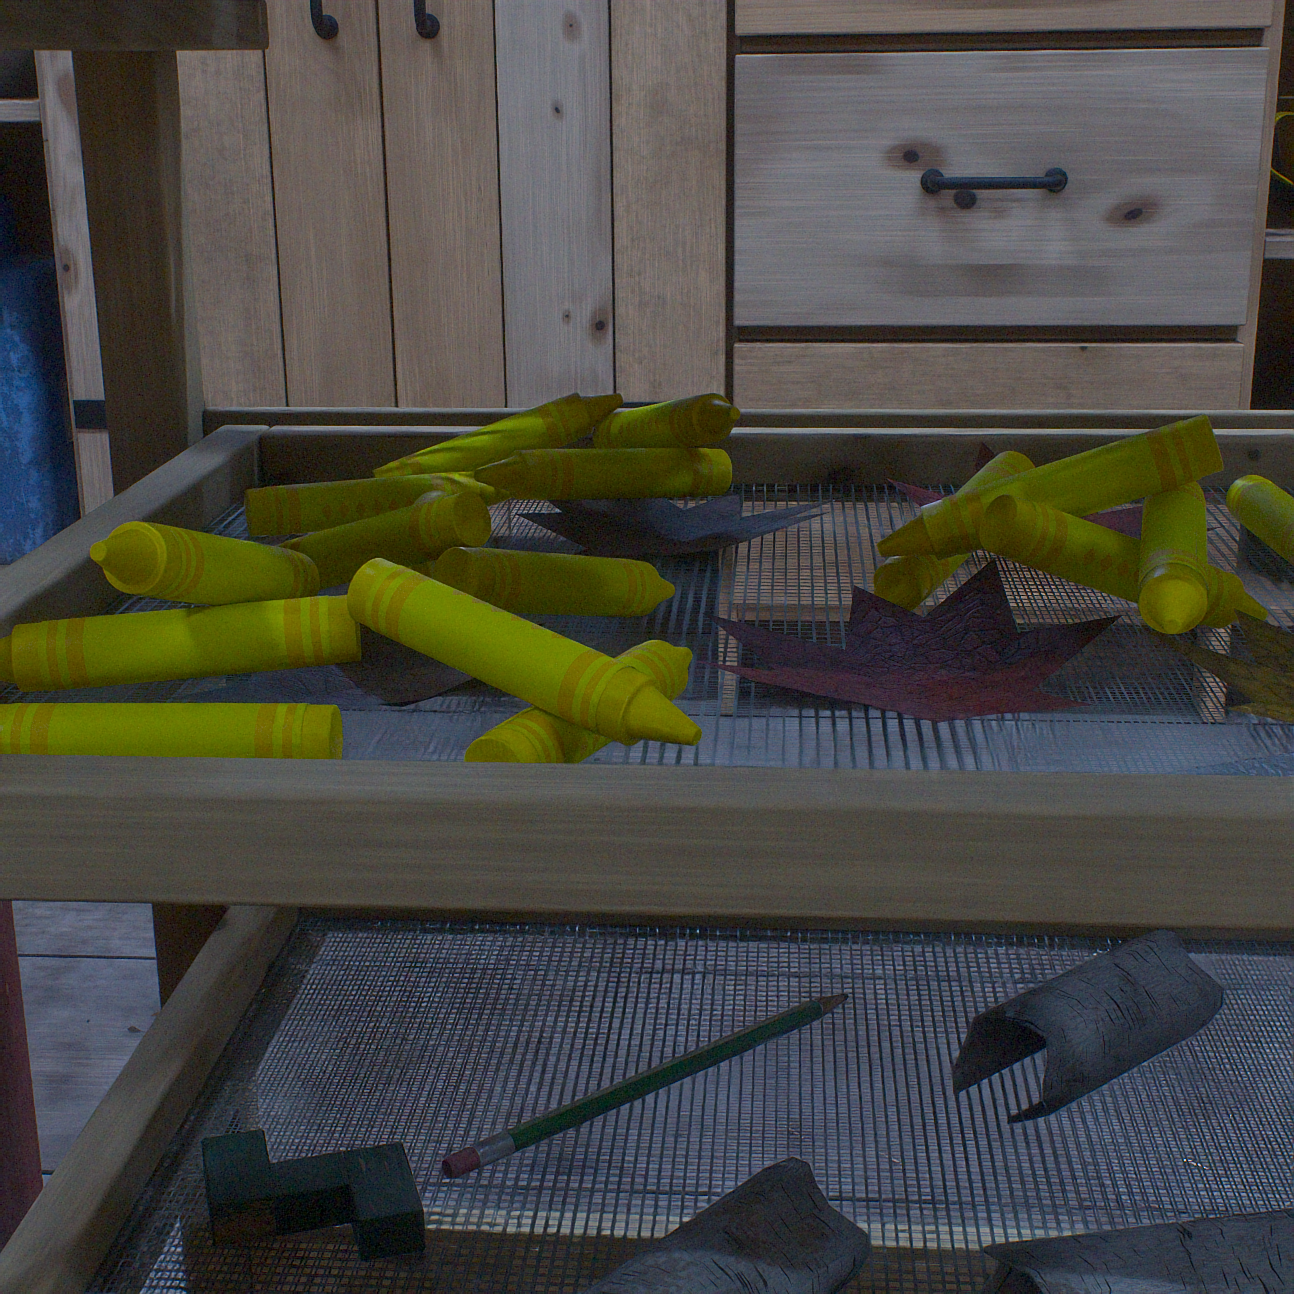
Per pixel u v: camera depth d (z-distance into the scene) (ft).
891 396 5.956
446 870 1.223
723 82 5.722
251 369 6.086
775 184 5.796
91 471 6.224
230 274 6.002
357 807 1.215
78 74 2.263
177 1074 2.056
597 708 1.324
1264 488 2.036
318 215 5.928
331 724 1.377
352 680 1.605
